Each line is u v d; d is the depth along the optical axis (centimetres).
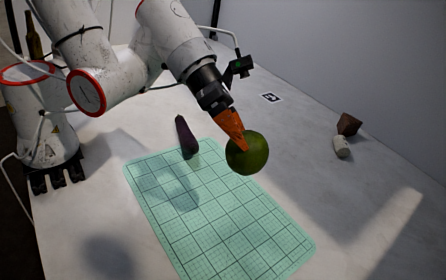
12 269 106.4
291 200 63.5
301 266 49.6
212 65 38.6
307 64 112.1
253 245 51.8
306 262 50.4
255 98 105.0
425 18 69.7
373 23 84.0
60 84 50.8
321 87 109.4
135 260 45.6
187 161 68.5
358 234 57.7
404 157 87.3
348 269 50.1
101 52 35.4
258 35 131.3
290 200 63.4
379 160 83.5
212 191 61.6
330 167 76.4
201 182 63.3
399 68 81.2
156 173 63.4
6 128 182.6
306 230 56.8
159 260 46.4
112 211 53.1
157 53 40.8
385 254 53.9
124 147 69.4
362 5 85.2
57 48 34.6
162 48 38.1
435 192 74.2
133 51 41.8
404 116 84.0
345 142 80.7
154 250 47.9
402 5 74.3
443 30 66.2
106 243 47.2
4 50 180.1
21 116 46.8
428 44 71.4
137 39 40.8
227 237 52.4
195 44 37.0
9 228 122.4
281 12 115.4
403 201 68.9
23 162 53.8
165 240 49.7
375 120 93.4
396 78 82.9
